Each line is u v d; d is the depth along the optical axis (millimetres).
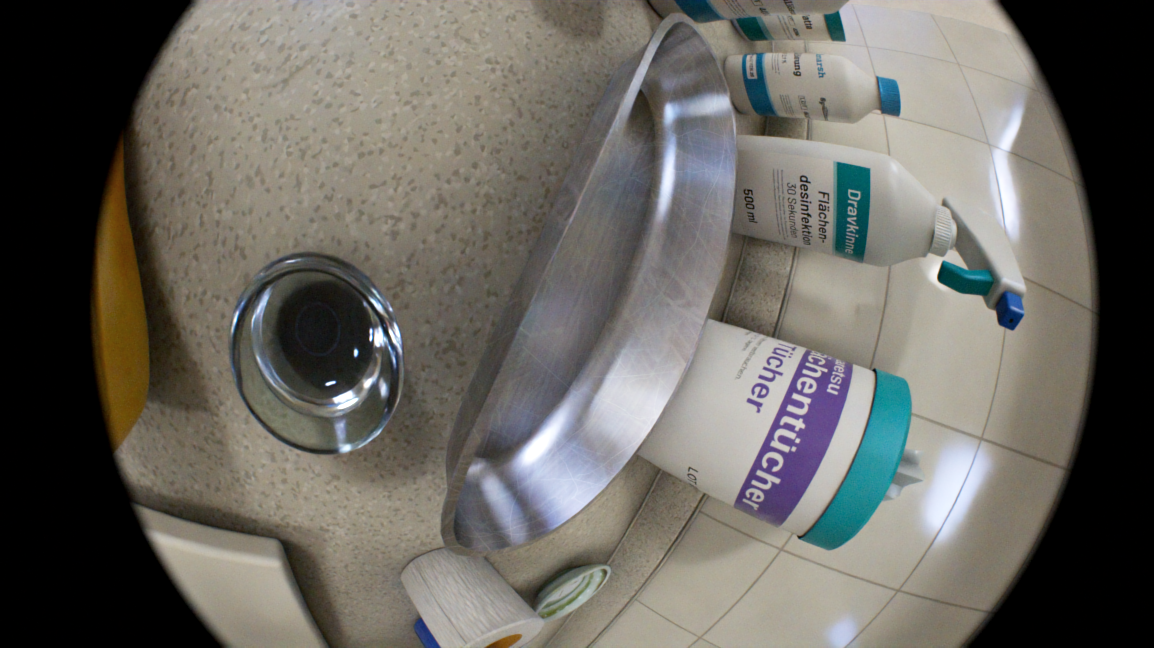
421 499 111
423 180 89
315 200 64
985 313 105
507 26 86
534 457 144
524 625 92
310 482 71
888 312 183
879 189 118
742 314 268
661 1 121
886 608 80
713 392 159
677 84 138
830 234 162
